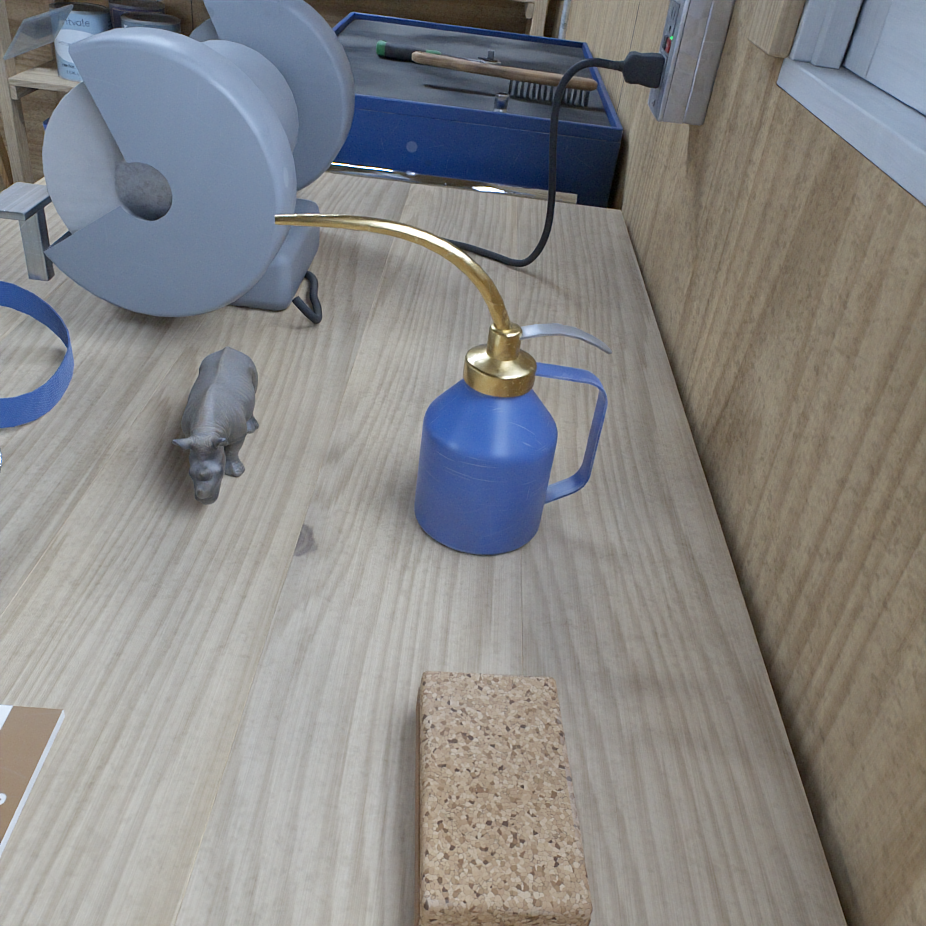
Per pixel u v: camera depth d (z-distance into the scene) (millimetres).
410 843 357
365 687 420
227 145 568
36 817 348
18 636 423
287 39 789
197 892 331
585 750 404
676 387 709
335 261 845
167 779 368
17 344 650
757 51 639
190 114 559
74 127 582
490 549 505
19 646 418
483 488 480
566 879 321
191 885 333
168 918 322
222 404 513
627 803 384
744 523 547
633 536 541
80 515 500
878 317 406
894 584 364
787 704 453
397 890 340
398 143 1154
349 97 828
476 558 508
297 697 411
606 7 1538
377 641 446
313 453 576
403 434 607
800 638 447
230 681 414
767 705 439
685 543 541
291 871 342
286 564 485
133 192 601
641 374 721
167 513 510
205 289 626
